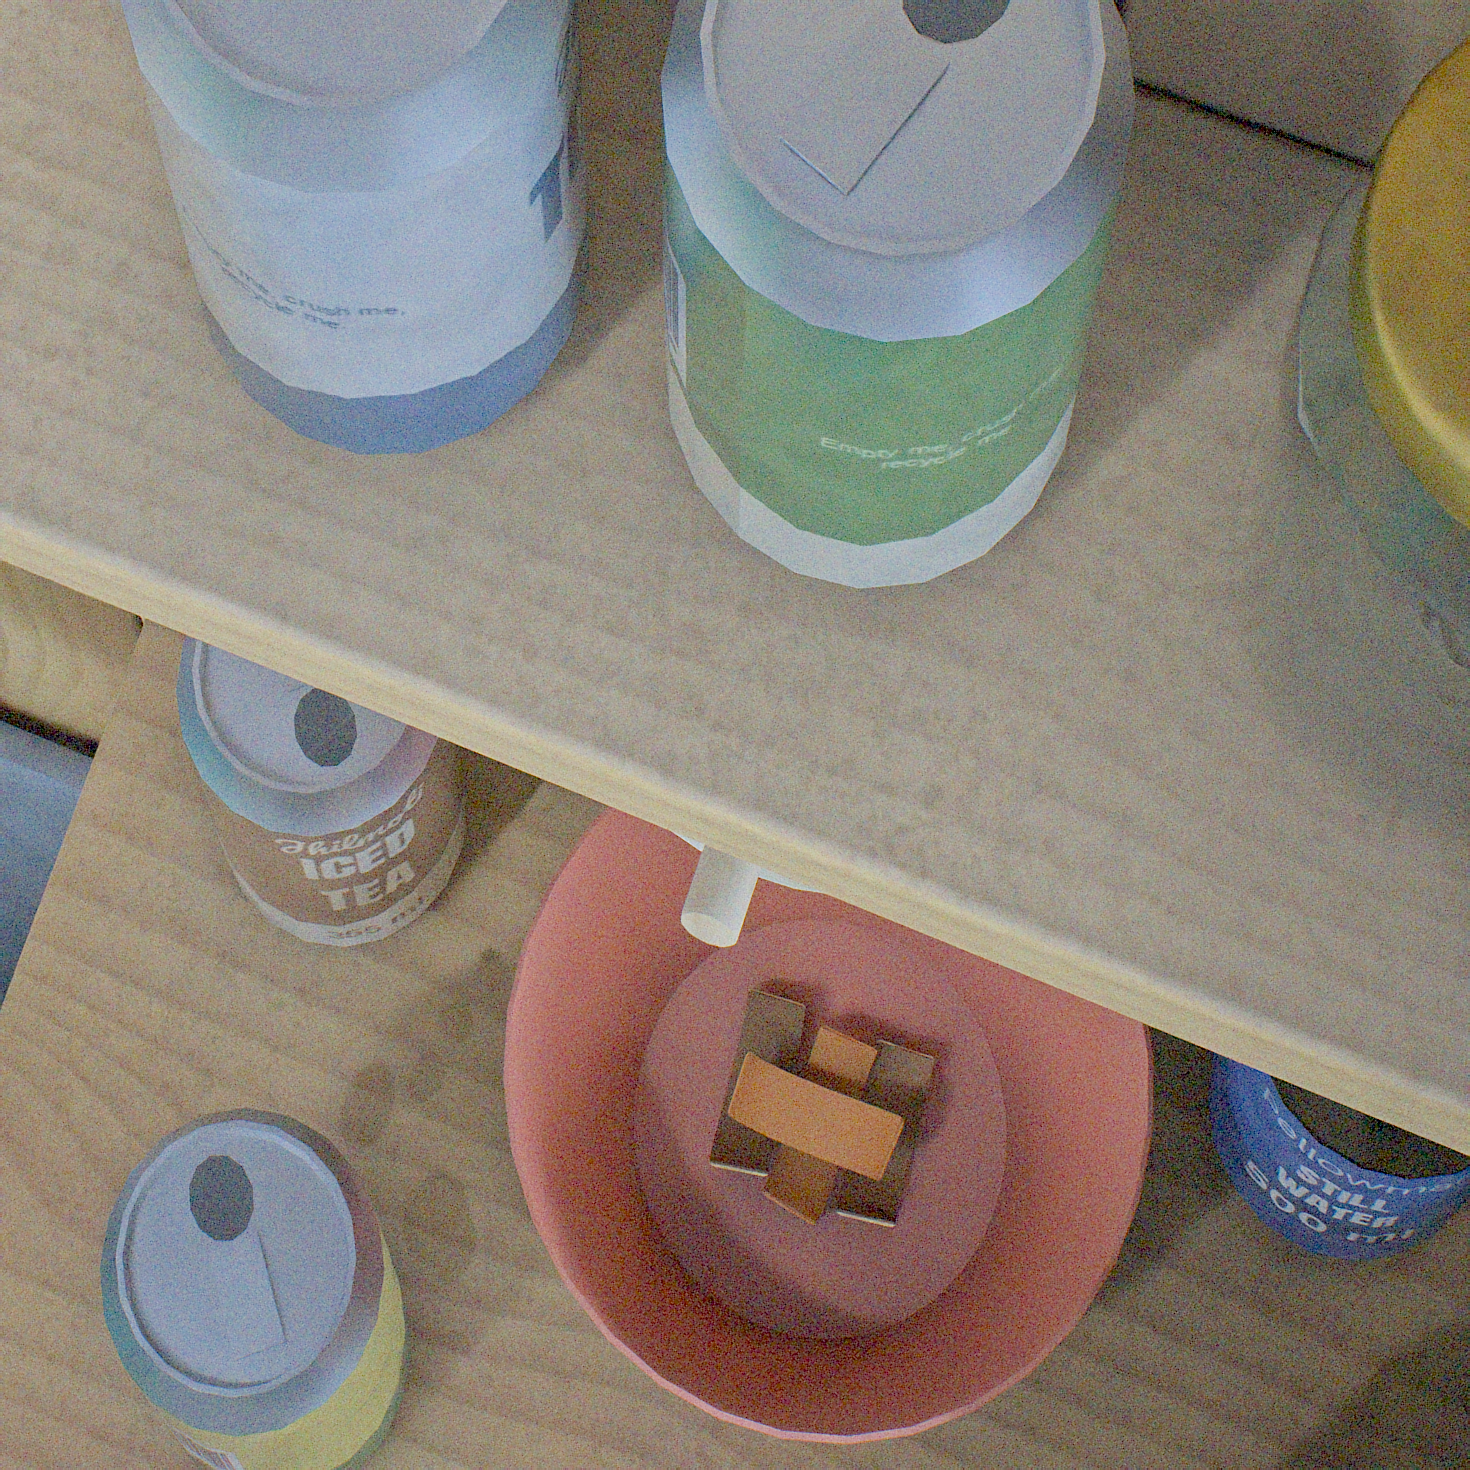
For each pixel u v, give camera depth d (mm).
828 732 667
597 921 1043
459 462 686
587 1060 1048
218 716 991
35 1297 1070
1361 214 566
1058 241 571
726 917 808
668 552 679
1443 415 551
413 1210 1070
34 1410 1061
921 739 666
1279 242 688
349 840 999
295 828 990
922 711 667
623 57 707
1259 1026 649
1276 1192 999
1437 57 655
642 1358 989
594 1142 1044
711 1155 1052
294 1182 955
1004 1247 1038
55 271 702
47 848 1456
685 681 672
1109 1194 1003
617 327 692
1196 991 651
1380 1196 958
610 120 703
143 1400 1060
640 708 671
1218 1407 1041
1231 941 652
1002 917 657
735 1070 1068
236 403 692
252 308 637
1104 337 685
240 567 683
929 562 654
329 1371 946
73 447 692
